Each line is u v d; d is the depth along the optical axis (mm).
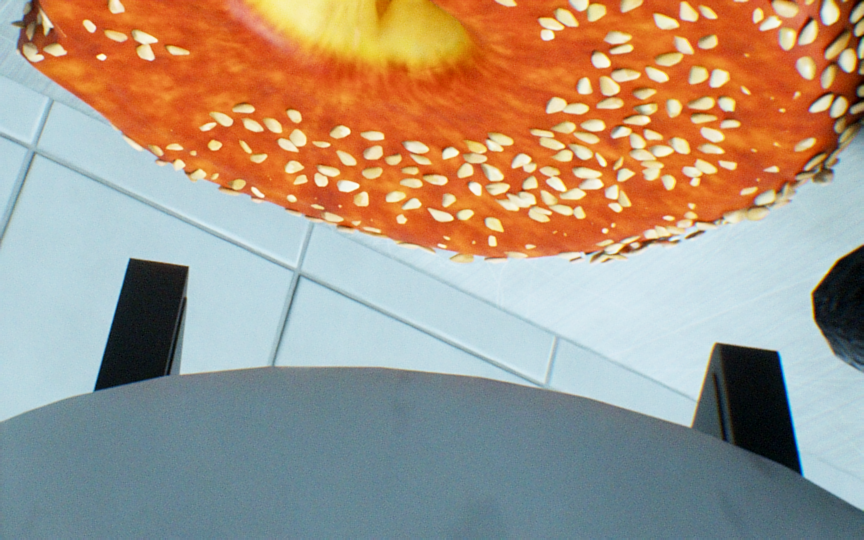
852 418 324
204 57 224
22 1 287
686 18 196
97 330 1040
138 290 137
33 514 101
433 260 317
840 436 330
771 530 102
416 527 96
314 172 237
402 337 1110
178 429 105
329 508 97
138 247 1067
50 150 1068
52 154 1069
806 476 1183
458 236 240
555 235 234
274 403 106
